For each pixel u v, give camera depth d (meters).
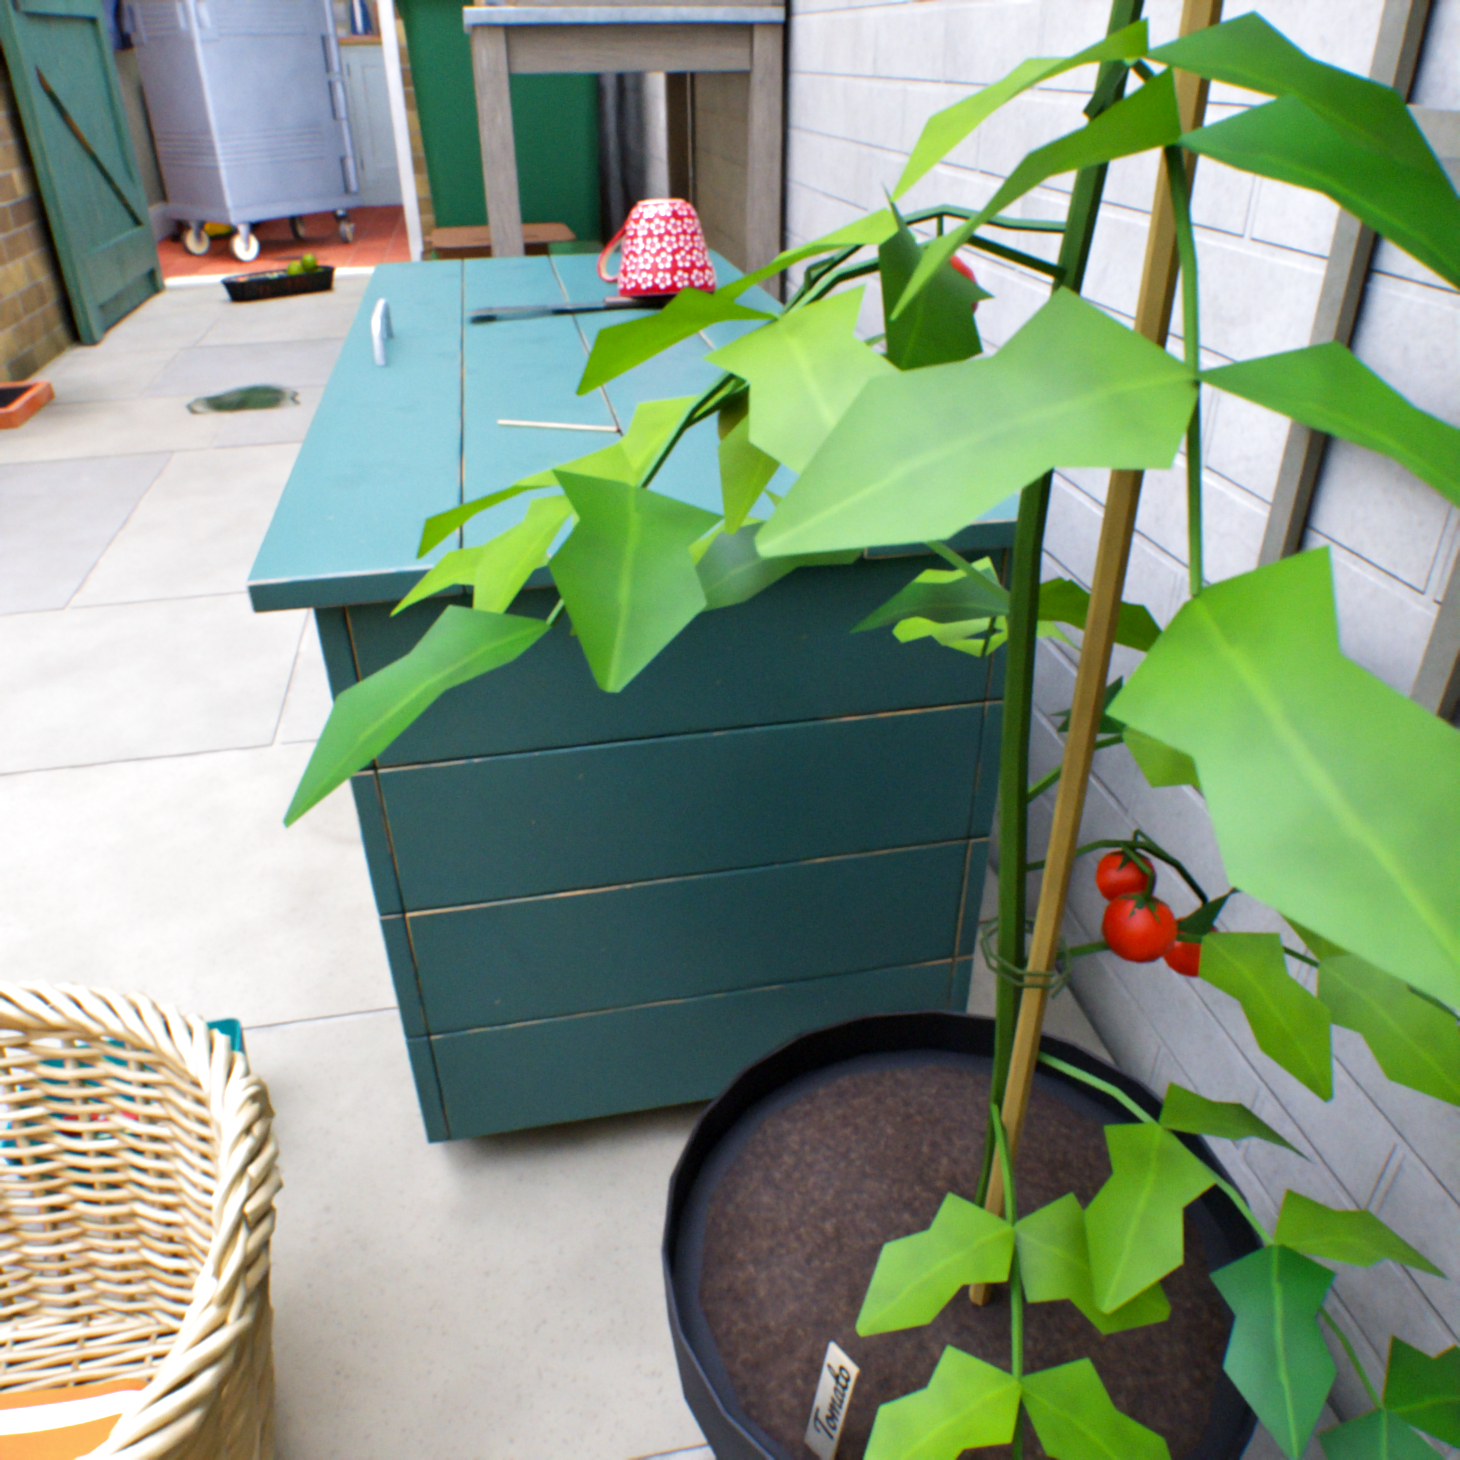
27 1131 0.746
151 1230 0.765
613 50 1.633
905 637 0.597
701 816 0.779
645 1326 0.809
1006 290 1.061
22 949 1.152
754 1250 0.587
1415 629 0.613
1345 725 0.165
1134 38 0.242
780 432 0.259
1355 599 0.657
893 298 0.264
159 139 4.818
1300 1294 0.386
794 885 0.827
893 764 0.789
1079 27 0.877
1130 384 0.205
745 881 0.816
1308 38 0.636
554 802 0.750
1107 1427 0.396
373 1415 0.755
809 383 0.266
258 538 2.111
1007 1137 0.496
